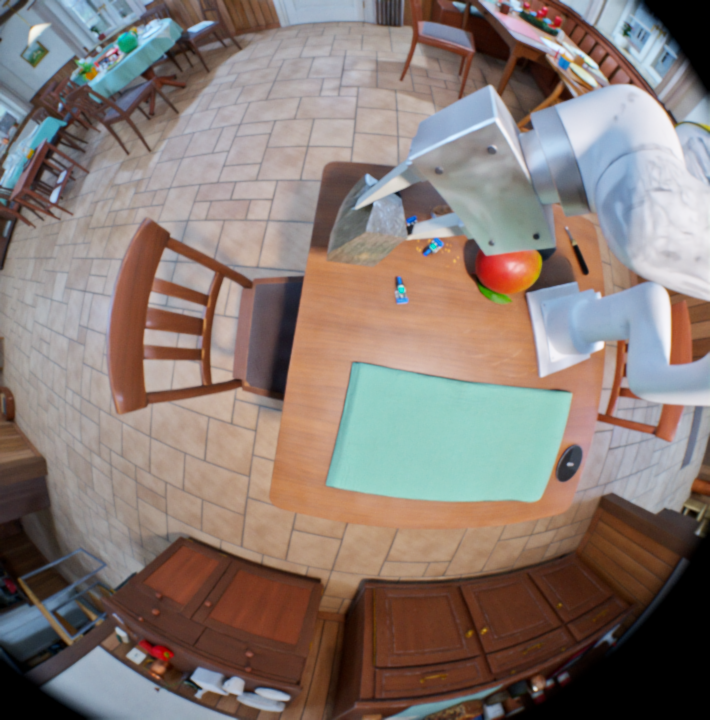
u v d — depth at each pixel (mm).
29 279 1958
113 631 371
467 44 858
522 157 108
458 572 866
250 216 1418
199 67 1904
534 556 742
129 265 440
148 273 485
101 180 1846
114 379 406
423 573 918
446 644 365
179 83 1781
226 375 1306
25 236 2191
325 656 566
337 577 1009
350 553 1032
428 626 513
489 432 400
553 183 102
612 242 67
